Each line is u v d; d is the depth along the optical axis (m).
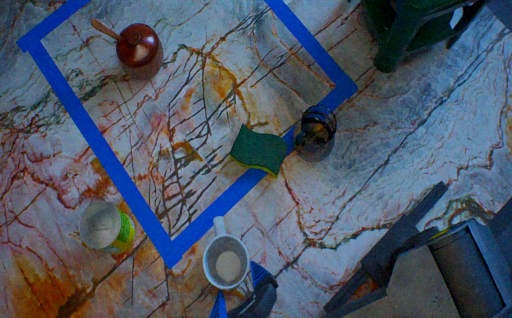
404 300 0.434
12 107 0.937
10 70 0.957
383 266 0.834
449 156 0.916
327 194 0.896
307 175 0.905
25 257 0.864
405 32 0.816
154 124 0.929
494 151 0.919
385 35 0.918
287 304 0.846
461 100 0.945
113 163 0.909
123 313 0.841
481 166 0.911
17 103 0.939
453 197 0.896
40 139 0.921
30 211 0.886
